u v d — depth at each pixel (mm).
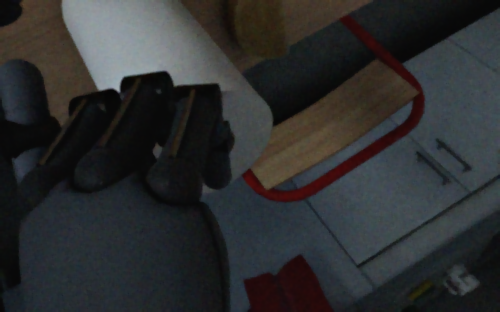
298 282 1402
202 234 100
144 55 331
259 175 809
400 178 1643
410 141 1723
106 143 108
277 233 1614
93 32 376
